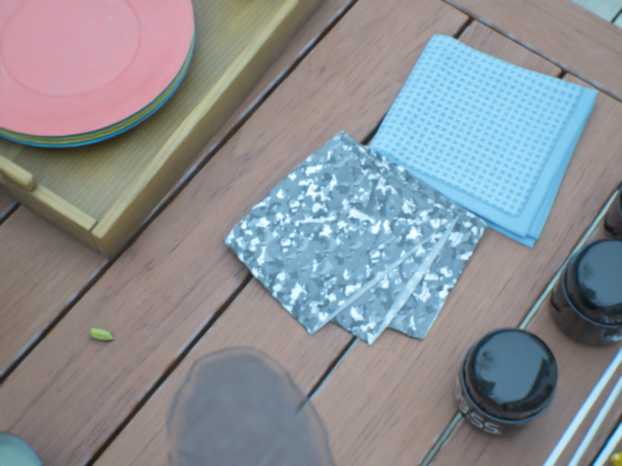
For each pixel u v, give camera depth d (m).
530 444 0.682
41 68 0.794
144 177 0.733
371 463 0.677
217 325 0.724
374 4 0.856
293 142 0.794
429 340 0.717
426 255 0.740
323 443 0.684
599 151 0.786
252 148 0.792
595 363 0.707
